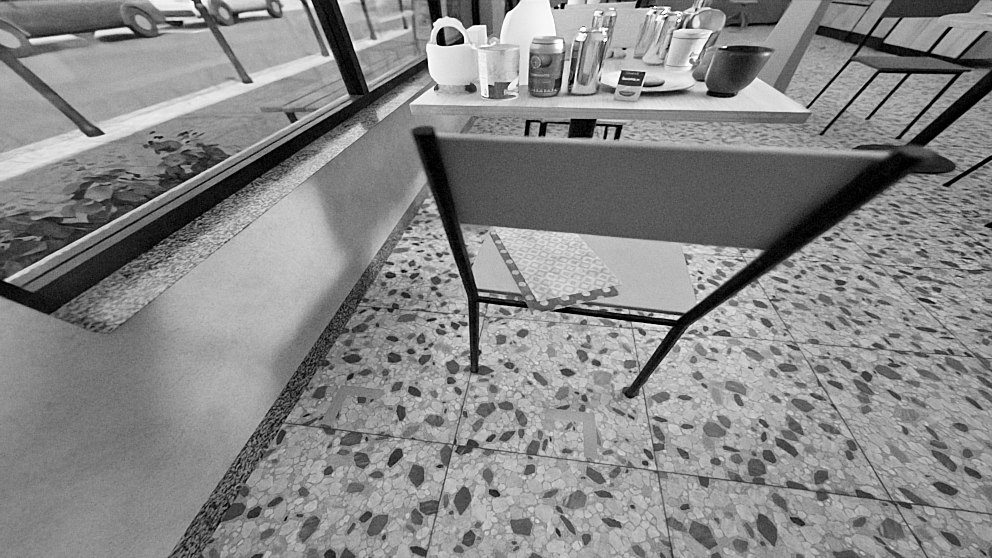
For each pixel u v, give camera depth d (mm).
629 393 843
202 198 675
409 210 1476
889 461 738
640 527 662
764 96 637
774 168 274
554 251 684
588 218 372
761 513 674
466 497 707
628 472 735
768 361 933
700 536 649
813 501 687
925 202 1528
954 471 720
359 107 1183
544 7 646
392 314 1099
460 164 331
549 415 834
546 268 645
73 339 431
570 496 704
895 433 782
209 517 658
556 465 749
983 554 619
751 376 900
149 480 541
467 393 884
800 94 2859
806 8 1962
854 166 260
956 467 726
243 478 731
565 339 1006
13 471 392
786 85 2347
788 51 2107
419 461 762
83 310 484
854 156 253
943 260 1229
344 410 857
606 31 584
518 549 641
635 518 673
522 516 680
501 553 637
